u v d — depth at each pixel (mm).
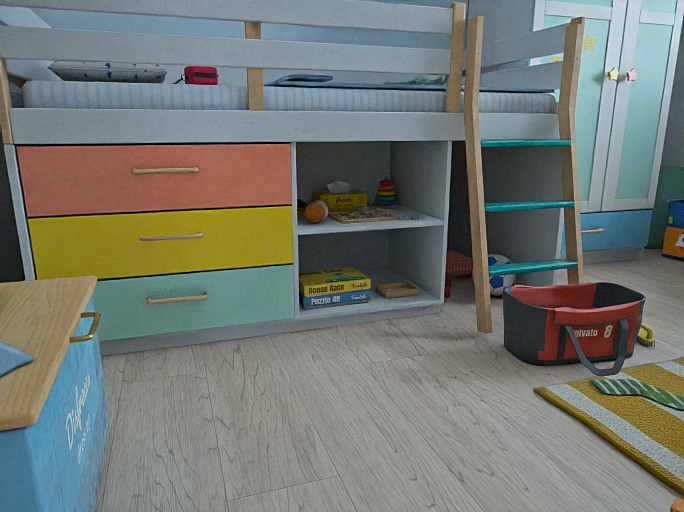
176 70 2407
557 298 1858
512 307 1699
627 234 2860
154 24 2373
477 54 1799
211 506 1047
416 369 1636
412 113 1830
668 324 2010
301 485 1108
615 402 1431
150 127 1564
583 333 1639
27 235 1524
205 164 1643
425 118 1850
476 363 1678
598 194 2718
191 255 1698
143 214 1619
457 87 1857
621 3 2482
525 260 2385
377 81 2734
